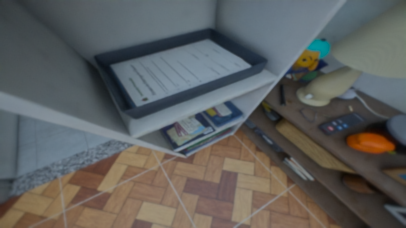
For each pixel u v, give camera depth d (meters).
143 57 0.357
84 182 0.832
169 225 0.713
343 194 0.541
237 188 0.812
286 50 0.276
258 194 0.793
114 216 0.735
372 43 0.279
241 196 0.788
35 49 0.159
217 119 0.635
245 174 0.857
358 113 0.503
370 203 0.524
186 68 0.330
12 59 0.118
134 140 0.261
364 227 0.658
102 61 0.335
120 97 0.268
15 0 0.198
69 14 0.243
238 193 0.797
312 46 0.479
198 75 0.315
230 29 0.365
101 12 0.260
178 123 0.611
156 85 0.295
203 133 0.586
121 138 0.229
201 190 0.806
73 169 0.876
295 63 0.551
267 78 0.328
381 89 0.519
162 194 0.794
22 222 0.721
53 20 0.240
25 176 0.853
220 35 0.380
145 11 0.292
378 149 0.367
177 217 0.732
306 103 0.521
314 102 0.507
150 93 0.282
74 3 0.234
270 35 0.284
